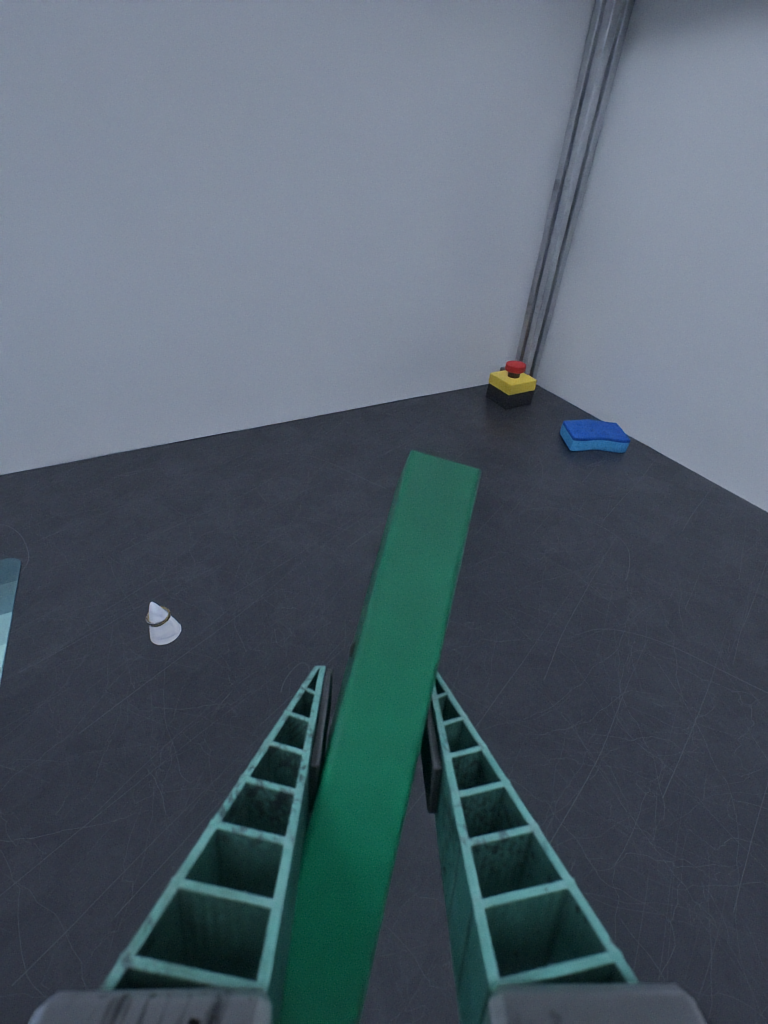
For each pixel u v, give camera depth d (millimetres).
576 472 709
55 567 503
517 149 710
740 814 340
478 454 739
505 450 753
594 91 675
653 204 676
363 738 92
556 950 73
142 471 657
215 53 494
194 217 568
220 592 486
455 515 105
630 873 309
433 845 316
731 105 565
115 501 600
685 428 721
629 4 628
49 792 331
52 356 583
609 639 460
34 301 543
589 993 55
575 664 435
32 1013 249
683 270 663
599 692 413
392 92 590
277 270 648
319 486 648
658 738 382
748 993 267
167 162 527
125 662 416
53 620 448
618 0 618
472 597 496
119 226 540
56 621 447
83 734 364
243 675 410
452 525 105
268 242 622
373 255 700
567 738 379
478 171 701
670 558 561
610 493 667
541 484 678
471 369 931
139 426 685
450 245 751
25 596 470
